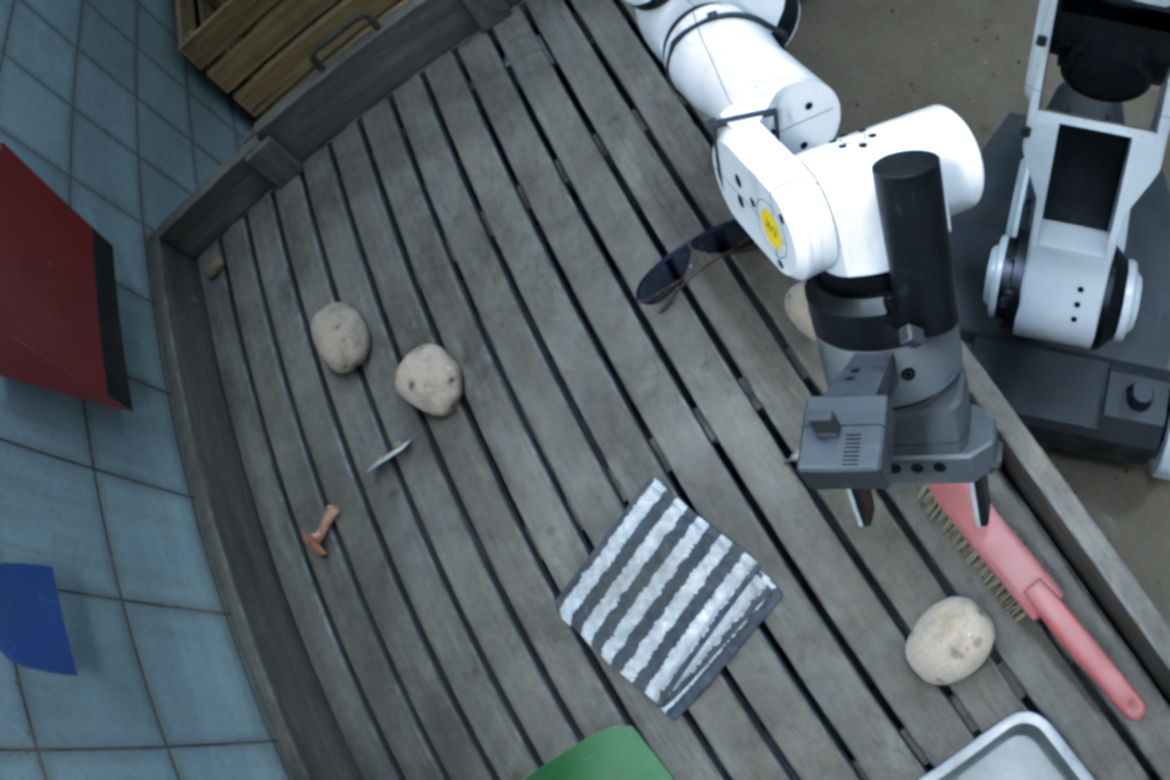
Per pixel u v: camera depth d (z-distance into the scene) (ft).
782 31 1.770
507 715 2.435
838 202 1.396
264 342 2.730
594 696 2.455
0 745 1.055
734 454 2.641
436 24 2.890
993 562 2.372
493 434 2.649
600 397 2.682
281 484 2.622
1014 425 2.399
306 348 2.723
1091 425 4.803
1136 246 5.147
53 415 1.711
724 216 2.838
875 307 1.537
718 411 2.674
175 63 3.278
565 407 2.674
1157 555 5.263
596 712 2.443
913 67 6.102
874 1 6.263
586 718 2.438
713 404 2.679
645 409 2.673
